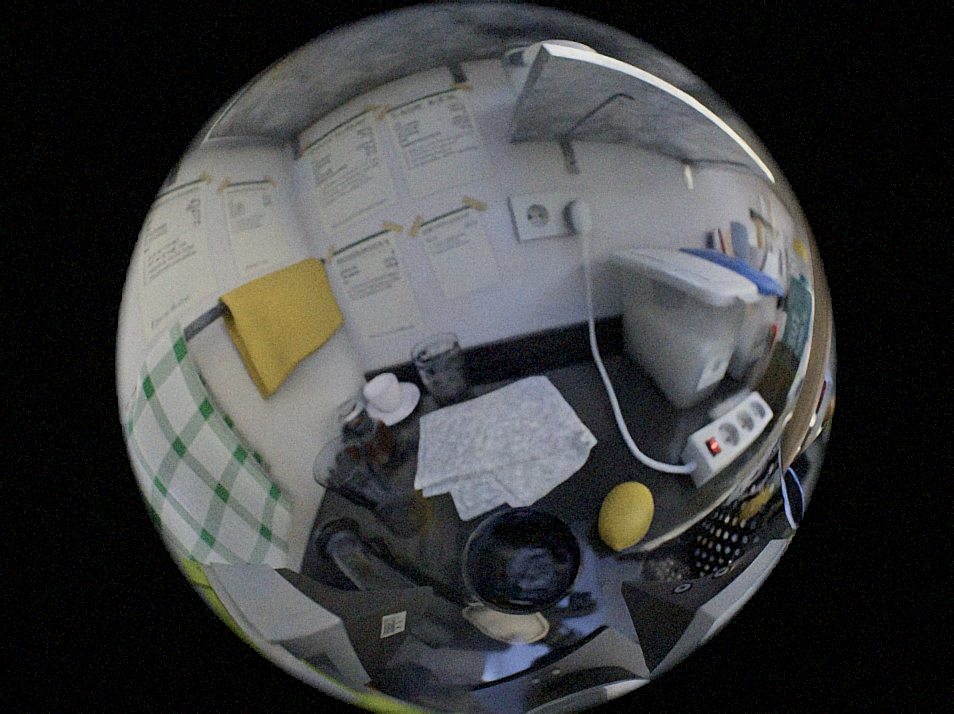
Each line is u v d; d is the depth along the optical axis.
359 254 0.354
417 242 0.350
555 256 0.361
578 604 0.107
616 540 0.124
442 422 0.321
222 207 0.110
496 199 0.310
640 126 0.124
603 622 0.078
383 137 0.234
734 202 0.188
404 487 0.270
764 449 0.100
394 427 0.377
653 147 0.185
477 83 0.173
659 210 0.283
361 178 0.275
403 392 0.444
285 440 0.240
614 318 0.400
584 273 0.375
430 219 0.328
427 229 0.337
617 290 0.388
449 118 0.222
